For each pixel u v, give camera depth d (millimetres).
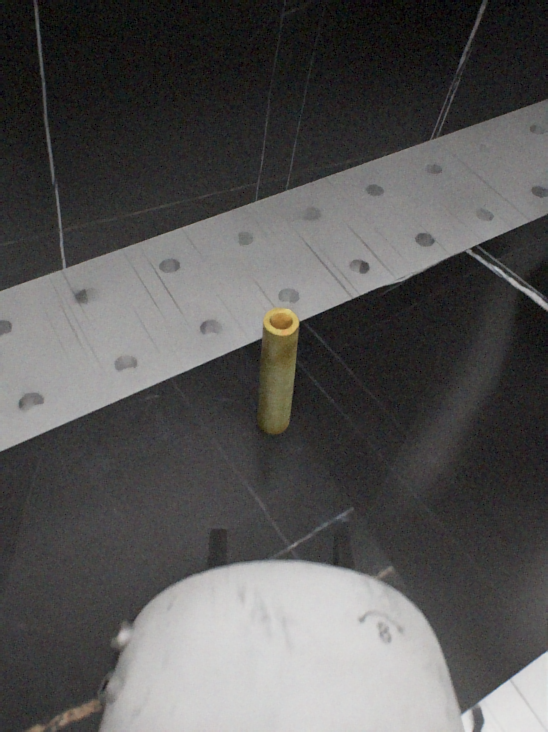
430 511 281
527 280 368
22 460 287
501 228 394
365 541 271
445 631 251
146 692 114
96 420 301
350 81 366
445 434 304
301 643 116
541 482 291
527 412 314
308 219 392
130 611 250
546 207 408
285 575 132
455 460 296
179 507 277
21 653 240
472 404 315
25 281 351
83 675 236
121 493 280
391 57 368
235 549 267
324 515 277
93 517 273
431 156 435
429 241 392
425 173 424
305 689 107
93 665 238
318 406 311
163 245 373
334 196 406
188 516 275
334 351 331
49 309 341
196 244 375
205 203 378
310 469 290
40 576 257
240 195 389
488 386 322
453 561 268
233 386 316
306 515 277
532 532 277
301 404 311
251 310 346
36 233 331
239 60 317
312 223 390
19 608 249
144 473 286
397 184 416
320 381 320
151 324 338
